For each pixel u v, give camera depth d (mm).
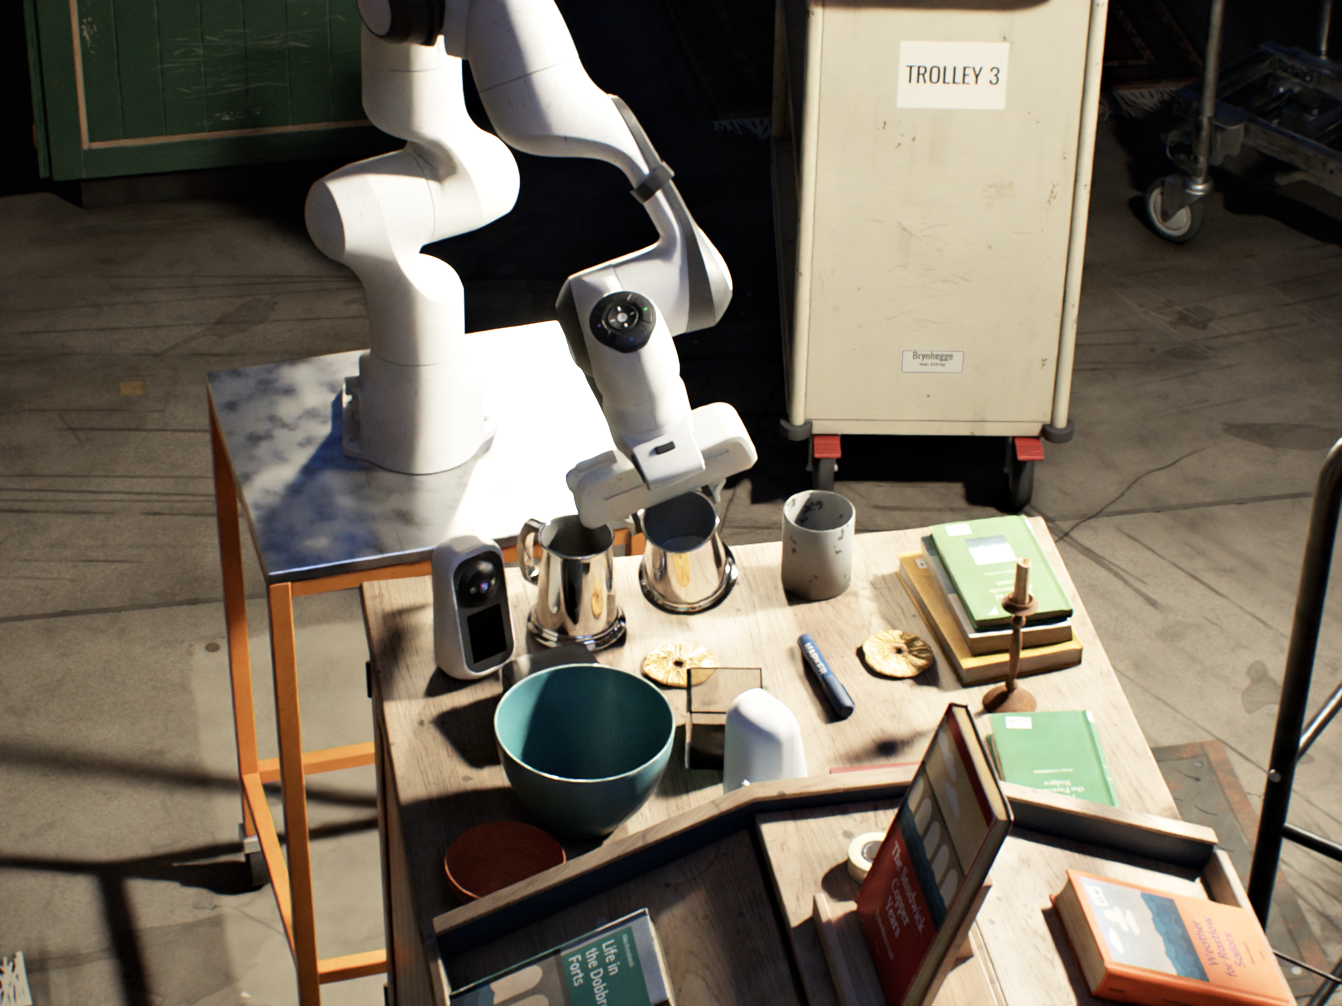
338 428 3802
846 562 3542
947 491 5152
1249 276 5715
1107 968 2858
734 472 3412
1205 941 2966
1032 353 4906
